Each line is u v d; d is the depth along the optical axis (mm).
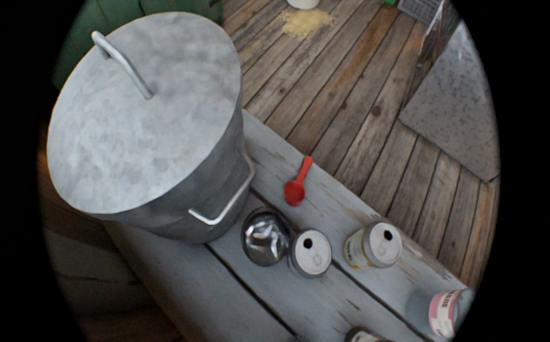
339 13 1390
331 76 1182
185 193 220
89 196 175
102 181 177
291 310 385
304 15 1374
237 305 389
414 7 1354
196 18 264
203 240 404
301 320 378
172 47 228
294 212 454
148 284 401
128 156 183
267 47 1254
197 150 193
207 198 261
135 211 184
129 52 224
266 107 1085
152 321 460
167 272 411
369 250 313
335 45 1259
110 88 203
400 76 1168
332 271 409
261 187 476
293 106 1085
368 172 945
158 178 182
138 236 437
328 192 470
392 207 882
